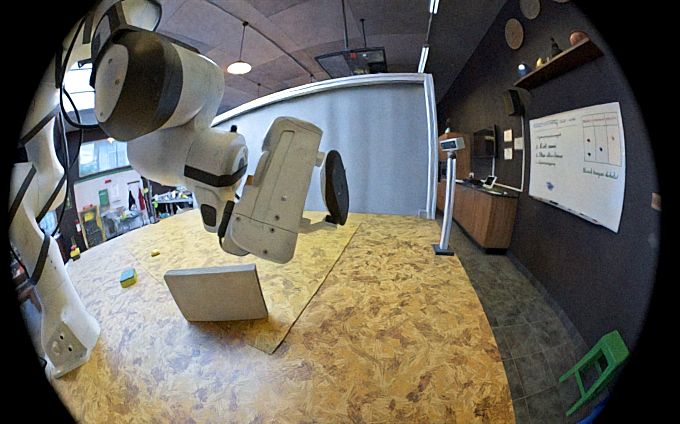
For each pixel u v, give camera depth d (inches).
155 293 12.14
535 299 41.90
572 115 19.35
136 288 11.98
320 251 21.88
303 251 22.00
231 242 7.19
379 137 33.19
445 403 4.87
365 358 8.47
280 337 9.92
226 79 127.98
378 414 5.17
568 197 30.77
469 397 4.67
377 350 8.92
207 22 47.38
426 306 11.92
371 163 35.33
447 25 58.61
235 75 125.58
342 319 11.62
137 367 4.61
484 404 3.91
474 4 30.66
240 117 41.52
